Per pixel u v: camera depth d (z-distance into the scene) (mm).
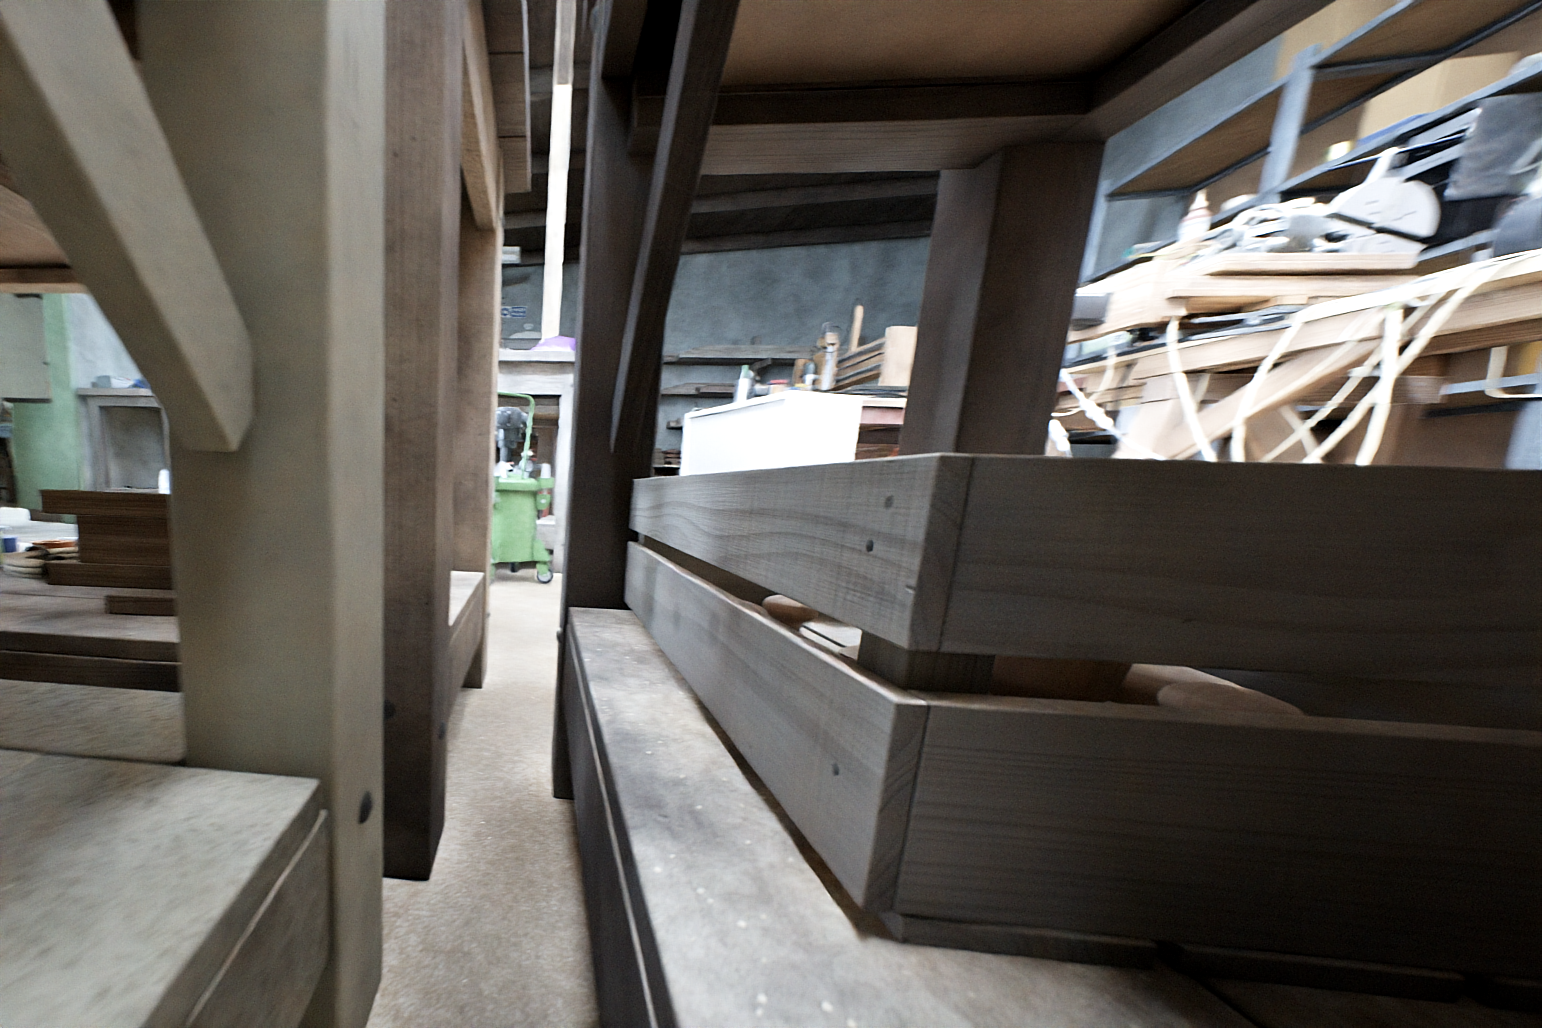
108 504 535
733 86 428
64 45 133
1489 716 204
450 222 400
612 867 208
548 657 1063
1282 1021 124
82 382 3357
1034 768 131
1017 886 136
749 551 227
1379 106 2021
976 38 377
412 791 440
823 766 163
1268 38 335
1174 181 2905
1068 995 129
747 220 5278
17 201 613
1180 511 119
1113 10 352
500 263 829
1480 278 967
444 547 444
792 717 183
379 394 292
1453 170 1694
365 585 284
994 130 427
